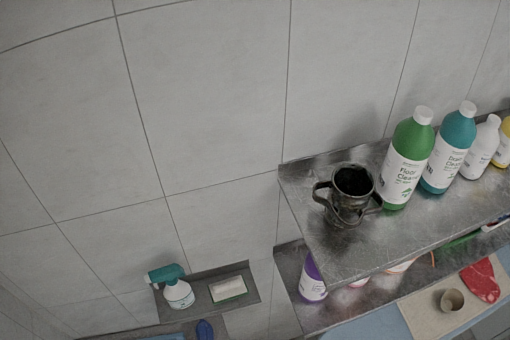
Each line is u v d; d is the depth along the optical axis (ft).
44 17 1.307
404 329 3.858
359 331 3.889
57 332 3.507
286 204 2.948
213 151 2.261
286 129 2.314
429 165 2.392
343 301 3.145
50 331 3.336
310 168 2.659
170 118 1.970
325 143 2.534
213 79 1.871
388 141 2.719
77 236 2.452
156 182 2.304
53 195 2.087
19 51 1.368
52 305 3.113
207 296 3.365
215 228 2.894
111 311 3.525
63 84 1.587
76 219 2.317
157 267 3.088
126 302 3.449
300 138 2.417
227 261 3.369
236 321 4.801
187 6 1.524
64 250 2.526
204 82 1.868
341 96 2.242
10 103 1.534
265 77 1.964
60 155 1.889
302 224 2.363
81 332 3.781
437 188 2.440
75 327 3.632
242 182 2.570
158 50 1.644
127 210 2.415
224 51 1.765
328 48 1.936
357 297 3.164
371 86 2.253
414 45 2.087
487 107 2.876
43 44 1.397
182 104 1.927
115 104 1.783
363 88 2.245
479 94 2.688
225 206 2.717
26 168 1.861
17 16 1.246
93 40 1.485
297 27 1.780
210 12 1.582
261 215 2.955
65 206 2.193
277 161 2.518
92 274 2.883
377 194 2.255
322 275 2.124
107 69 1.622
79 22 1.395
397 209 2.403
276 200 2.862
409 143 1.967
